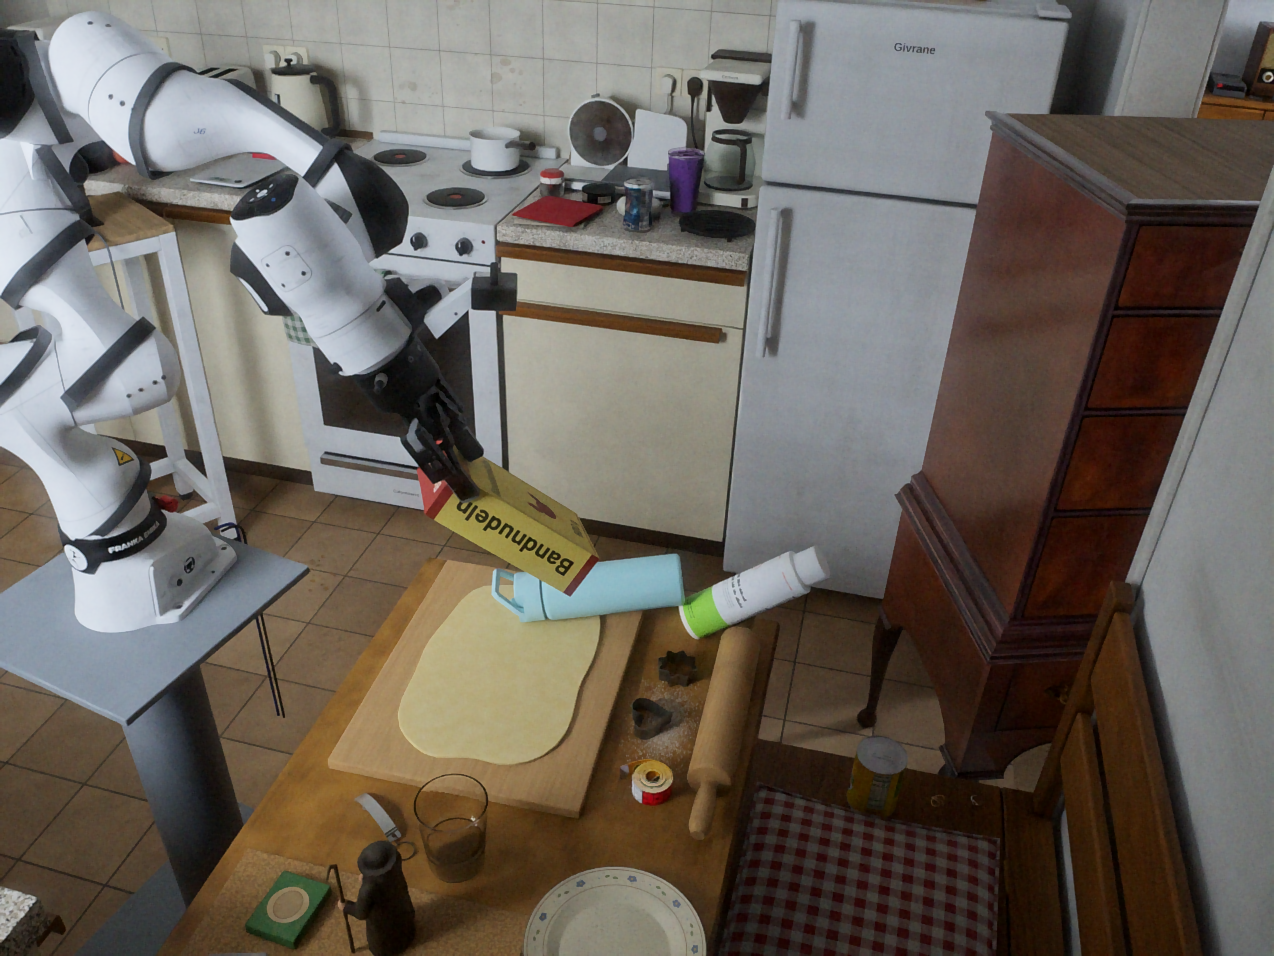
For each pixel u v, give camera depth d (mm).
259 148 1082
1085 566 1617
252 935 1077
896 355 2324
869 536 2594
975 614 1726
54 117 1088
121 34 1042
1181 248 1330
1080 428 1471
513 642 1448
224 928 1083
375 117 2989
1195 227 1315
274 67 2839
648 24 2670
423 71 2882
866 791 1545
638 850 1190
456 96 2897
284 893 1105
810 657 2558
